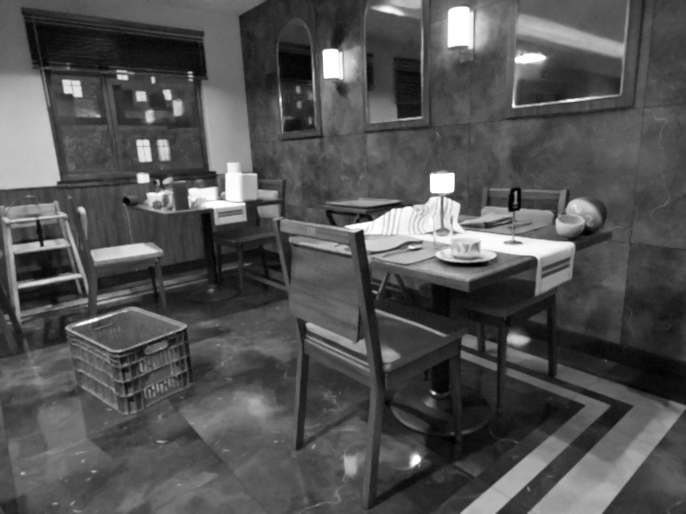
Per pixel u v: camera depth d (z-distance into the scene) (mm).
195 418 1932
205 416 1944
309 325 1641
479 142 2627
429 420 1802
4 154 3432
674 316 2026
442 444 1689
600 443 1655
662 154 1952
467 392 1996
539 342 2514
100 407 2053
